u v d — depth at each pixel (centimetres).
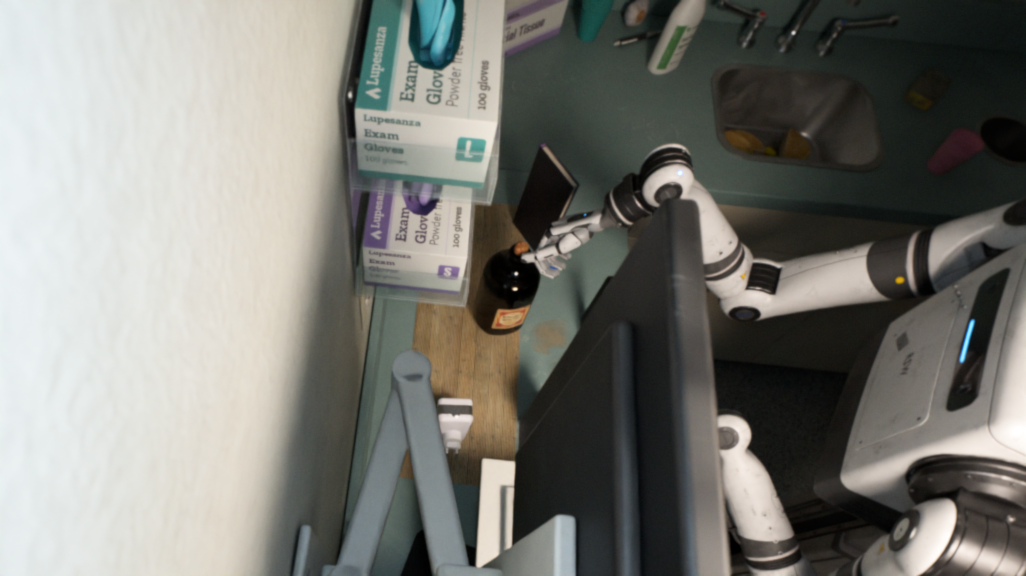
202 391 22.6
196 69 18.9
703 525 24.5
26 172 11.5
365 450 95.7
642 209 80.1
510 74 134.5
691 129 130.5
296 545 48.5
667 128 130.4
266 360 31.9
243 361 27.6
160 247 17.7
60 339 13.2
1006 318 57.3
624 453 29.8
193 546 23.4
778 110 145.1
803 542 103.2
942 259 72.7
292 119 32.0
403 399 57.7
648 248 31.6
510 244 118.5
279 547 41.3
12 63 10.8
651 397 29.1
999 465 53.9
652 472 28.1
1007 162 129.9
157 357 18.3
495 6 52.0
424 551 97.1
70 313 13.4
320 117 39.6
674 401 26.7
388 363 108.9
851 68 138.5
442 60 51.7
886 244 78.4
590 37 137.5
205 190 20.7
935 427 58.9
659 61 132.7
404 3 51.8
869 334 173.8
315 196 40.8
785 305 89.7
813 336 177.9
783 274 90.5
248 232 26.3
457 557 52.5
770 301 91.0
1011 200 126.5
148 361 17.7
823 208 126.5
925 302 72.3
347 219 58.3
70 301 13.4
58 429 13.5
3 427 11.6
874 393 71.5
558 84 133.9
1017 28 136.8
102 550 16.1
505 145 127.4
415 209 68.9
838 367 193.9
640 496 29.2
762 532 82.8
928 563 54.2
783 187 125.8
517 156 126.4
